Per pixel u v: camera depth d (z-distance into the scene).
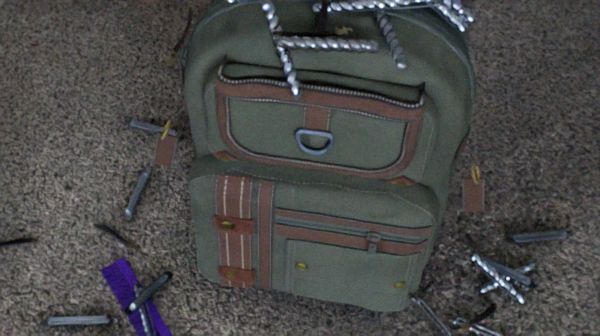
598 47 1.372
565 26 1.403
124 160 1.186
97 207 1.132
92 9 1.397
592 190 1.176
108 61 1.317
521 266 1.089
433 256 1.096
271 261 0.965
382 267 0.923
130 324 1.019
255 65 0.778
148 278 1.061
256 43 0.773
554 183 1.182
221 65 0.778
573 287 1.069
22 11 1.389
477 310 1.045
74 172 1.170
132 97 1.267
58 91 1.271
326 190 0.869
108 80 1.289
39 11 1.390
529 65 1.339
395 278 0.939
